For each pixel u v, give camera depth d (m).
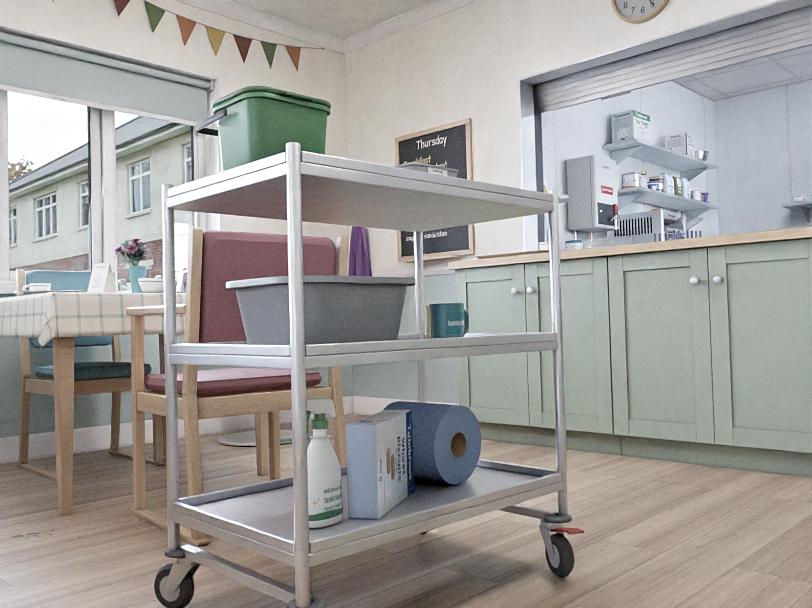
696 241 2.951
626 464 3.079
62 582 1.816
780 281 2.769
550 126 4.796
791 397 2.741
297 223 1.281
